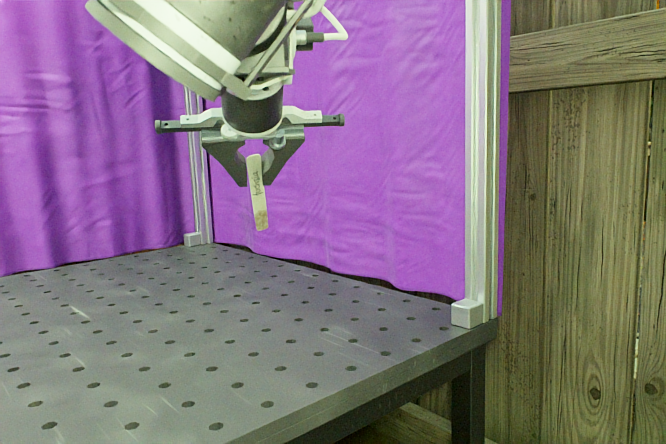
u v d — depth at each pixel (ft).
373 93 2.676
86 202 3.530
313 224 3.199
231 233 3.954
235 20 0.627
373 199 2.792
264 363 1.828
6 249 3.244
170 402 1.578
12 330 2.255
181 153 3.976
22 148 3.237
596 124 2.660
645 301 2.596
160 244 3.898
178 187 4.007
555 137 2.832
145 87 3.700
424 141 2.469
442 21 2.304
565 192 2.830
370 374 1.713
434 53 2.371
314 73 2.956
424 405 3.856
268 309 2.405
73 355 1.961
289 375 1.728
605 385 2.806
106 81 3.556
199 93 0.657
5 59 3.141
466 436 2.225
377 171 2.740
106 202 3.610
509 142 3.049
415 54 2.422
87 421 1.487
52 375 1.796
